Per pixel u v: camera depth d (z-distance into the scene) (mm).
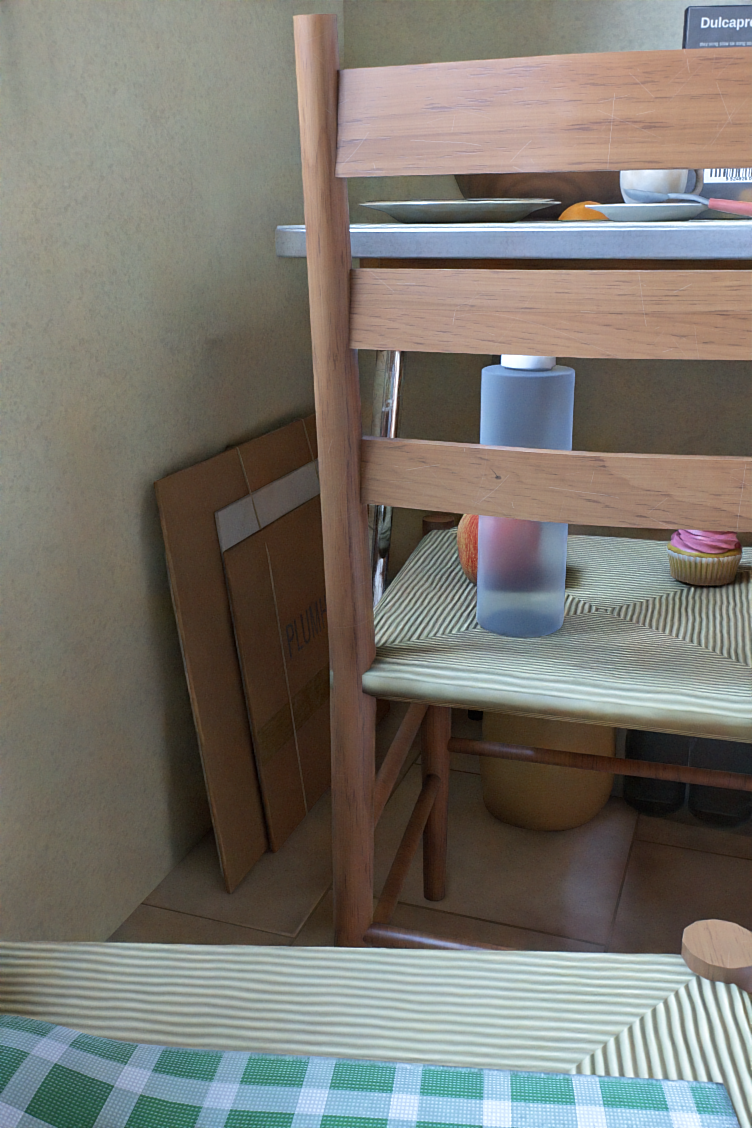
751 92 581
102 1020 448
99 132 1064
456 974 472
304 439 1517
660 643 841
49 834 1095
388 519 1107
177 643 1307
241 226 1362
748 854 1369
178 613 1201
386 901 1000
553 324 654
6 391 970
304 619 1464
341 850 846
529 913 1258
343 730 818
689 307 632
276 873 1338
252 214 1387
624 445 1639
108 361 1115
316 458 1554
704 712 738
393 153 649
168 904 1280
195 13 1212
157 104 1157
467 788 1534
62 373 1045
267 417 1485
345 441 734
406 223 1077
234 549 1285
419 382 1721
